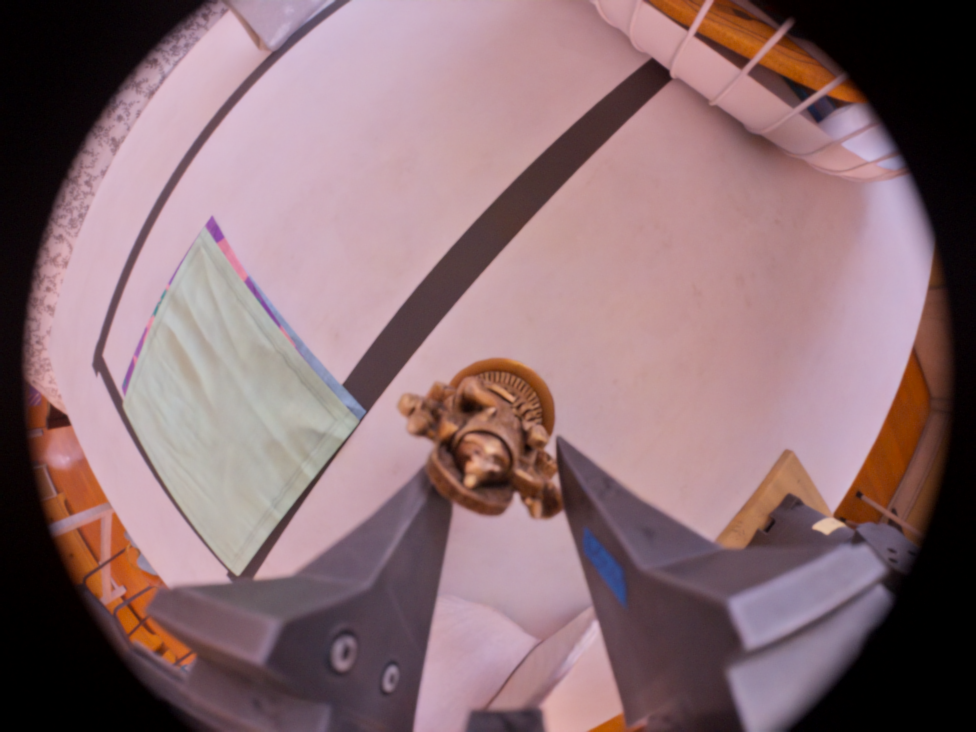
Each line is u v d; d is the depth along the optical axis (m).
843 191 0.143
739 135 0.149
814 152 0.109
